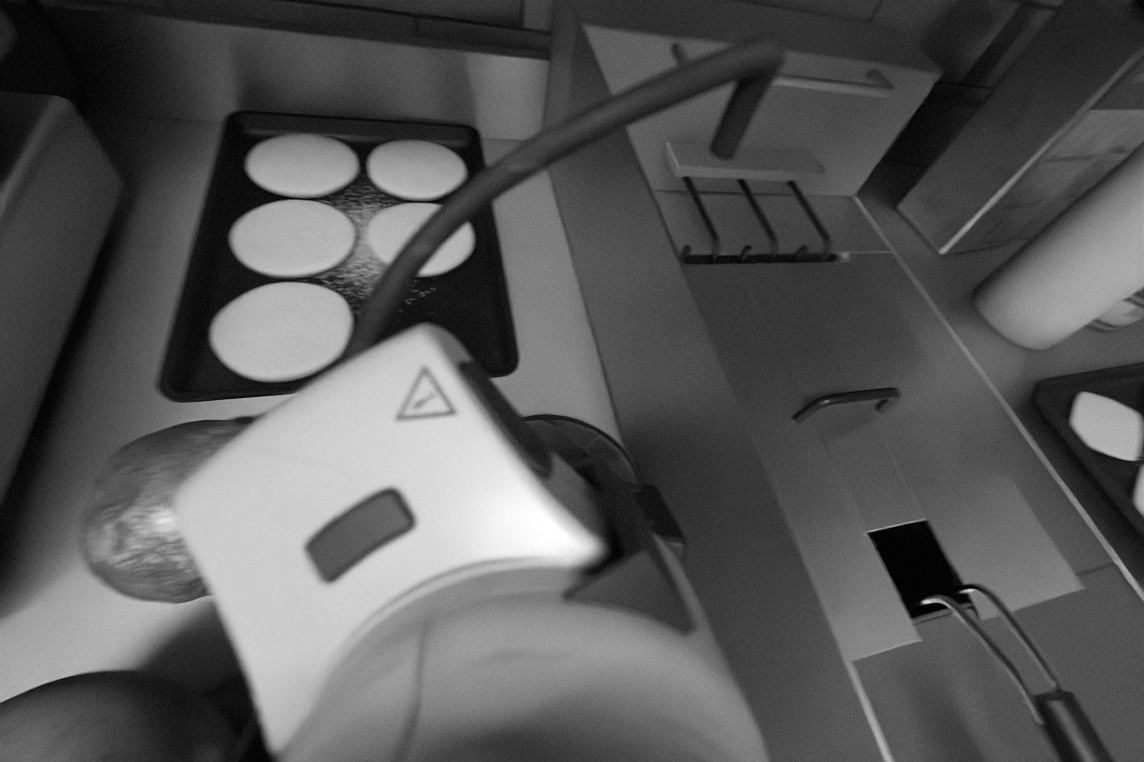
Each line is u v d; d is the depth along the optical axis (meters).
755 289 0.516
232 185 0.444
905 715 0.326
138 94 0.455
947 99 0.686
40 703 0.178
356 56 0.470
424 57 0.484
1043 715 0.295
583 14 0.425
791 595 0.206
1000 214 0.592
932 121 0.696
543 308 0.448
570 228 0.494
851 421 0.446
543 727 0.064
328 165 0.471
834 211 0.638
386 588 0.096
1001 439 0.480
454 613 0.083
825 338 0.498
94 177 0.363
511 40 0.519
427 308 0.420
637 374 0.352
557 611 0.082
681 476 0.297
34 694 0.183
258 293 0.381
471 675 0.072
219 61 0.449
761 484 0.220
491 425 0.100
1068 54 0.482
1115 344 0.609
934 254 0.633
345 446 0.099
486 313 0.430
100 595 0.272
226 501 0.099
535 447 0.114
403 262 0.116
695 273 0.510
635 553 0.086
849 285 0.553
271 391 0.333
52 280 0.315
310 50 0.458
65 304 0.325
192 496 0.100
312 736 0.075
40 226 0.310
